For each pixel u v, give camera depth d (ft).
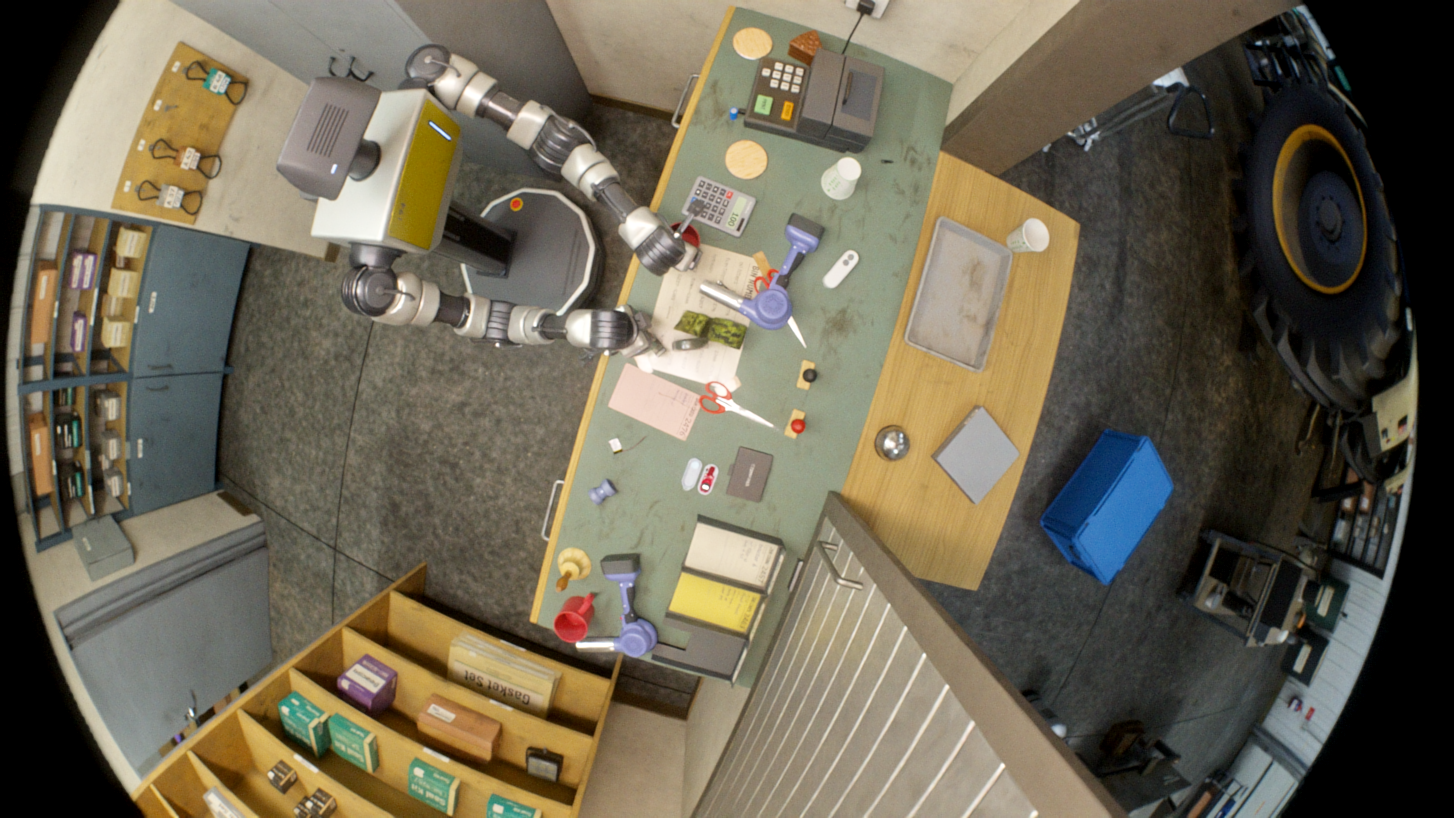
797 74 3.799
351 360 7.192
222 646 5.730
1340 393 3.808
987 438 4.029
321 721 3.618
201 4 1.648
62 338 2.643
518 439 7.271
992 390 4.140
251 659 6.678
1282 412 7.359
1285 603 4.133
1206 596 6.876
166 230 4.440
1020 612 7.475
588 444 4.144
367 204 2.635
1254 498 7.458
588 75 6.178
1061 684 7.582
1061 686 7.585
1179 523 7.441
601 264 6.790
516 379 7.226
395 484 7.299
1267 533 7.528
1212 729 7.904
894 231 4.067
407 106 2.603
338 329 7.164
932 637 1.918
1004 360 4.128
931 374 4.130
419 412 7.242
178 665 4.243
